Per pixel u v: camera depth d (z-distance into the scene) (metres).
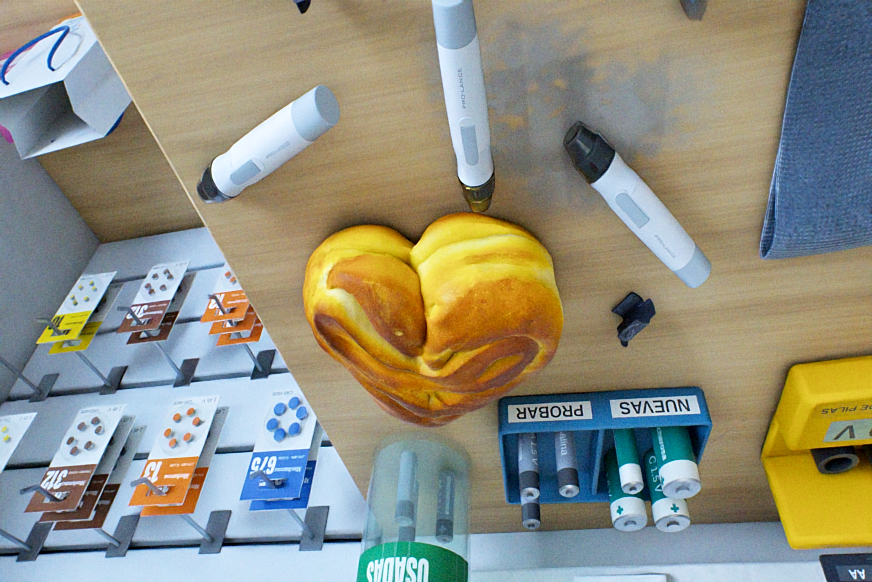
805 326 0.325
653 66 0.227
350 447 0.448
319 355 0.369
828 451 0.363
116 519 0.646
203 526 0.615
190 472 0.533
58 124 0.709
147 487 0.533
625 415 0.362
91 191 0.942
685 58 0.224
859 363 0.330
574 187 0.268
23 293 0.860
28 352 0.860
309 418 0.543
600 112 0.241
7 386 0.823
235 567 0.578
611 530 0.522
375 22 0.221
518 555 0.527
